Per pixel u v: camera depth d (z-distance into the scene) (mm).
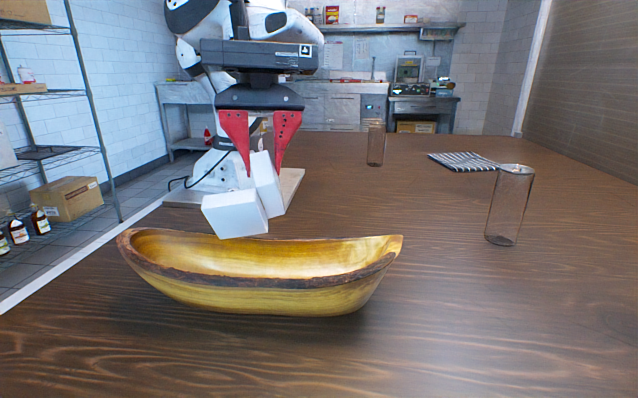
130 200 2654
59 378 344
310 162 1143
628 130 952
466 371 353
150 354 373
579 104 1165
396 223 692
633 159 930
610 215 731
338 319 426
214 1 399
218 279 388
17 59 2034
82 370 353
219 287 387
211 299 402
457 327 413
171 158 3712
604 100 1049
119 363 362
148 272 398
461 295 472
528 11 2787
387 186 910
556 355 373
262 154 386
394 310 442
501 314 435
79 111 2509
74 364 361
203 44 319
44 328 411
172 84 3315
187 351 377
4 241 1547
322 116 3321
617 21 1011
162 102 3461
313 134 1634
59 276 513
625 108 966
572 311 441
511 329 410
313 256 491
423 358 369
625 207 774
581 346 385
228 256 496
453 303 455
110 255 571
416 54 3467
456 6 3260
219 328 411
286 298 391
